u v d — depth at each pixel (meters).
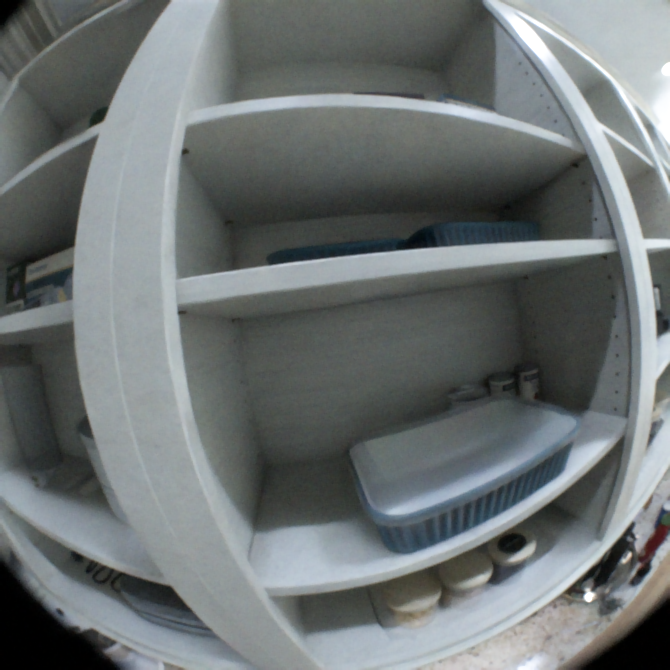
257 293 0.174
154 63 0.155
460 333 0.492
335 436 0.429
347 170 0.320
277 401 0.421
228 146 0.226
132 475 0.118
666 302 0.444
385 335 0.466
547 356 0.446
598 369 0.319
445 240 0.324
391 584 0.234
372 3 0.358
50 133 0.325
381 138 0.260
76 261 0.129
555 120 0.323
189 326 0.226
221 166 0.256
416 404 0.460
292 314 0.444
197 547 0.117
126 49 0.283
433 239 0.330
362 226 0.484
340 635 0.175
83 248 0.131
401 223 0.498
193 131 0.189
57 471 0.221
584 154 0.277
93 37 0.190
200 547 0.118
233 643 0.089
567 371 0.392
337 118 0.219
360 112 0.214
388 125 0.238
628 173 0.471
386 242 0.336
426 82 0.572
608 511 0.205
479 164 0.329
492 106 0.463
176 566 0.108
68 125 0.376
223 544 0.122
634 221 0.251
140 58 0.153
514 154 0.299
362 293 0.285
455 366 0.482
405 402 0.458
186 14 0.169
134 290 0.137
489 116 0.236
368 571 0.160
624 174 0.483
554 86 0.273
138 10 0.202
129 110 0.147
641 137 0.397
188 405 0.147
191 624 0.123
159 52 0.158
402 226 0.498
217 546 0.121
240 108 0.188
